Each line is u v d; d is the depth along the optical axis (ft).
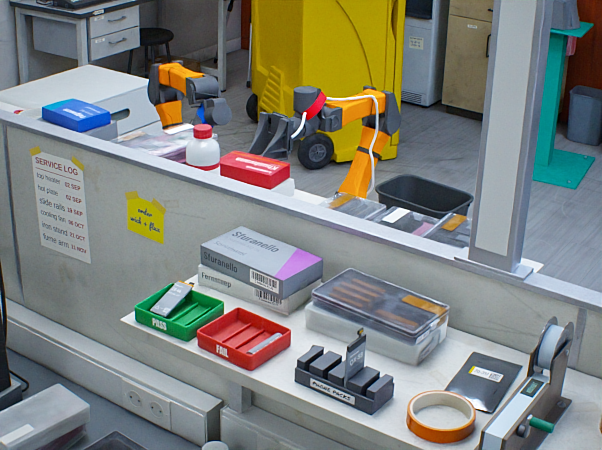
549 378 3.947
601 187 16.569
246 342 4.476
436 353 4.468
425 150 17.866
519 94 4.062
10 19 17.657
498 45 4.038
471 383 4.216
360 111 8.276
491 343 4.557
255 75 18.200
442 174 16.829
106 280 6.113
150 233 5.712
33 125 6.054
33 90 11.211
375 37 16.250
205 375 5.876
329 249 4.972
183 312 4.680
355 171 8.617
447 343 4.549
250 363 4.267
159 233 5.666
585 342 4.296
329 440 5.415
